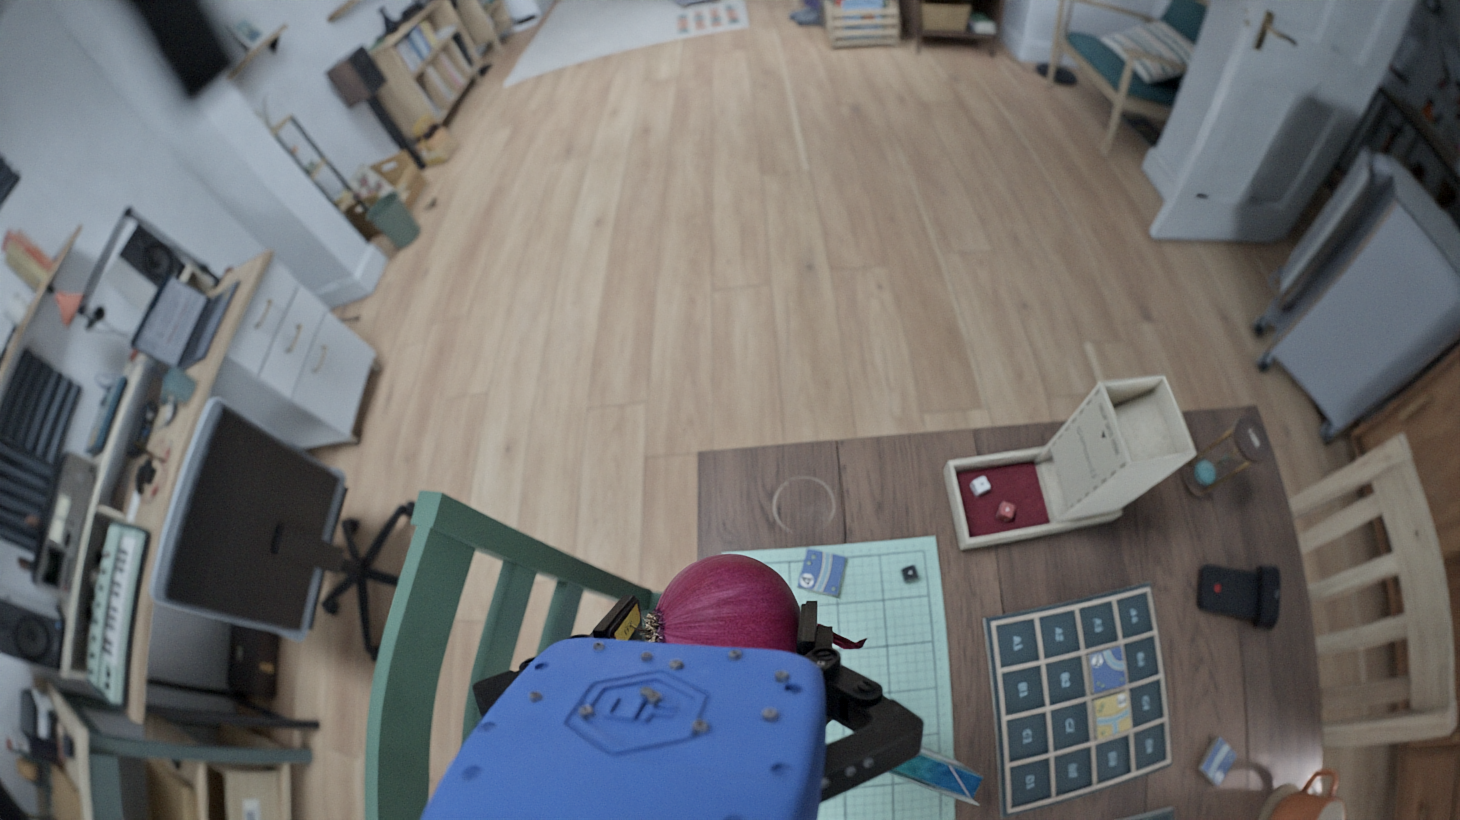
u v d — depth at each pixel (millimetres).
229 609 731
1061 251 1546
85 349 875
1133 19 1660
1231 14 783
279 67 1548
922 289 1569
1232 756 354
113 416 889
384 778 350
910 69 2150
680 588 230
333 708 1333
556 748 116
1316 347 955
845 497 591
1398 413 667
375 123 2369
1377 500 331
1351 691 328
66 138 576
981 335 1467
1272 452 487
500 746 117
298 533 931
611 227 1939
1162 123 1784
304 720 1256
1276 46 634
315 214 1728
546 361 1714
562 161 2235
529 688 146
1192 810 351
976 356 1443
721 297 1687
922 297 1557
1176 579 468
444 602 456
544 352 1732
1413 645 230
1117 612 465
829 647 189
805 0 2683
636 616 239
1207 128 1009
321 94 1888
